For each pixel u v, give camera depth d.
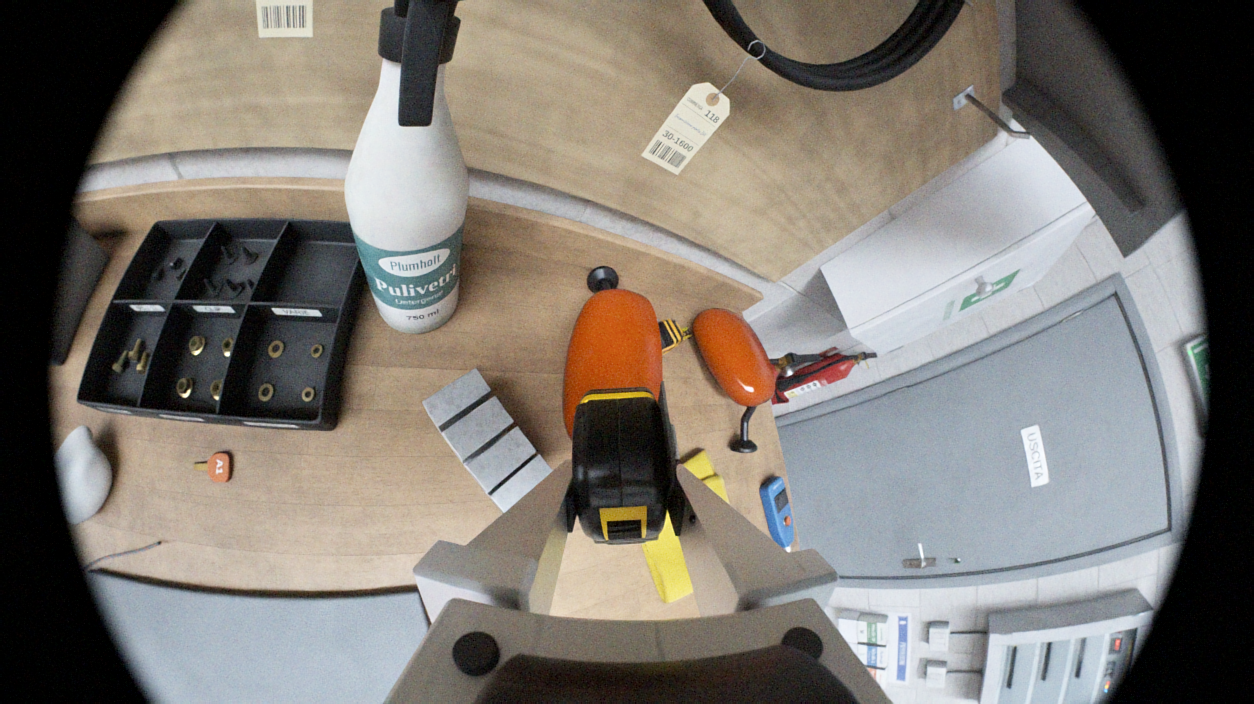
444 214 0.136
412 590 0.148
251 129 0.068
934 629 0.513
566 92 0.160
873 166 0.228
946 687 0.365
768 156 0.232
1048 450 0.346
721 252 0.385
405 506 0.174
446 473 0.203
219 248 0.102
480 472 0.180
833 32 0.103
